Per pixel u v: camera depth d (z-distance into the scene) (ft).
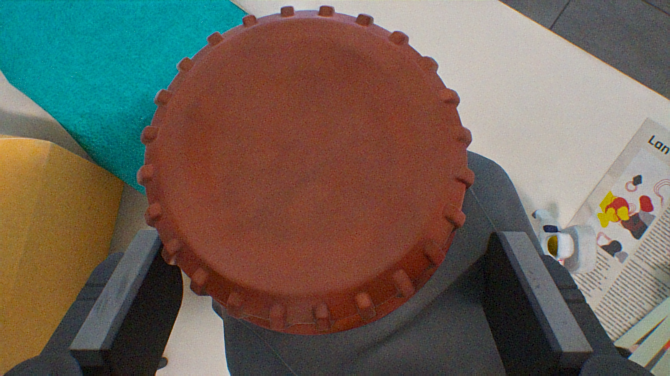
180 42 1.369
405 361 0.399
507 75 1.567
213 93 0.316
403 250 0.290
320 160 0.310
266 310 0.295
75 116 1.327
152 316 0.343
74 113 1.329
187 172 0.305
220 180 0.309
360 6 1.628
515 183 1.496
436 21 1.611
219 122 0.317
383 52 0.316
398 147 0.309
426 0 1.627
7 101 1.586
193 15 1.384
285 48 0.321
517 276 0.332
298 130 0.315
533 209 1.479
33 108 1.579
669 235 1.452
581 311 0.323
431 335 0.396
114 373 0.287
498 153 1.516
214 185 0.308
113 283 0.323
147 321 0.334
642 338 1.312
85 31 1.394
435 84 0.317
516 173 1.502
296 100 0.319
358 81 0.320
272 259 0.293
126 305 0.306
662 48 4.169
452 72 1.574
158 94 0.322
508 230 0.433
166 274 0.371
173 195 0.301
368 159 0.309
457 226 0.308
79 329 0.307
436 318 0.395
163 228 0.307
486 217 0.405
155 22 1.381
